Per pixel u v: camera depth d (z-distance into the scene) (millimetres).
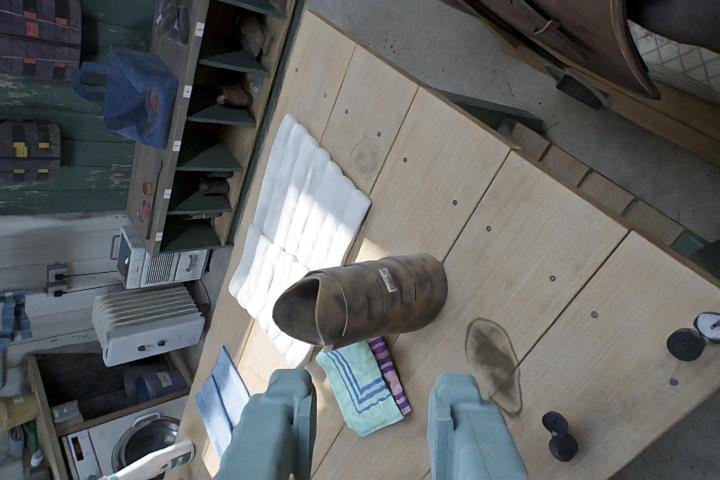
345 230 711
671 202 1087
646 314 433
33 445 2756
